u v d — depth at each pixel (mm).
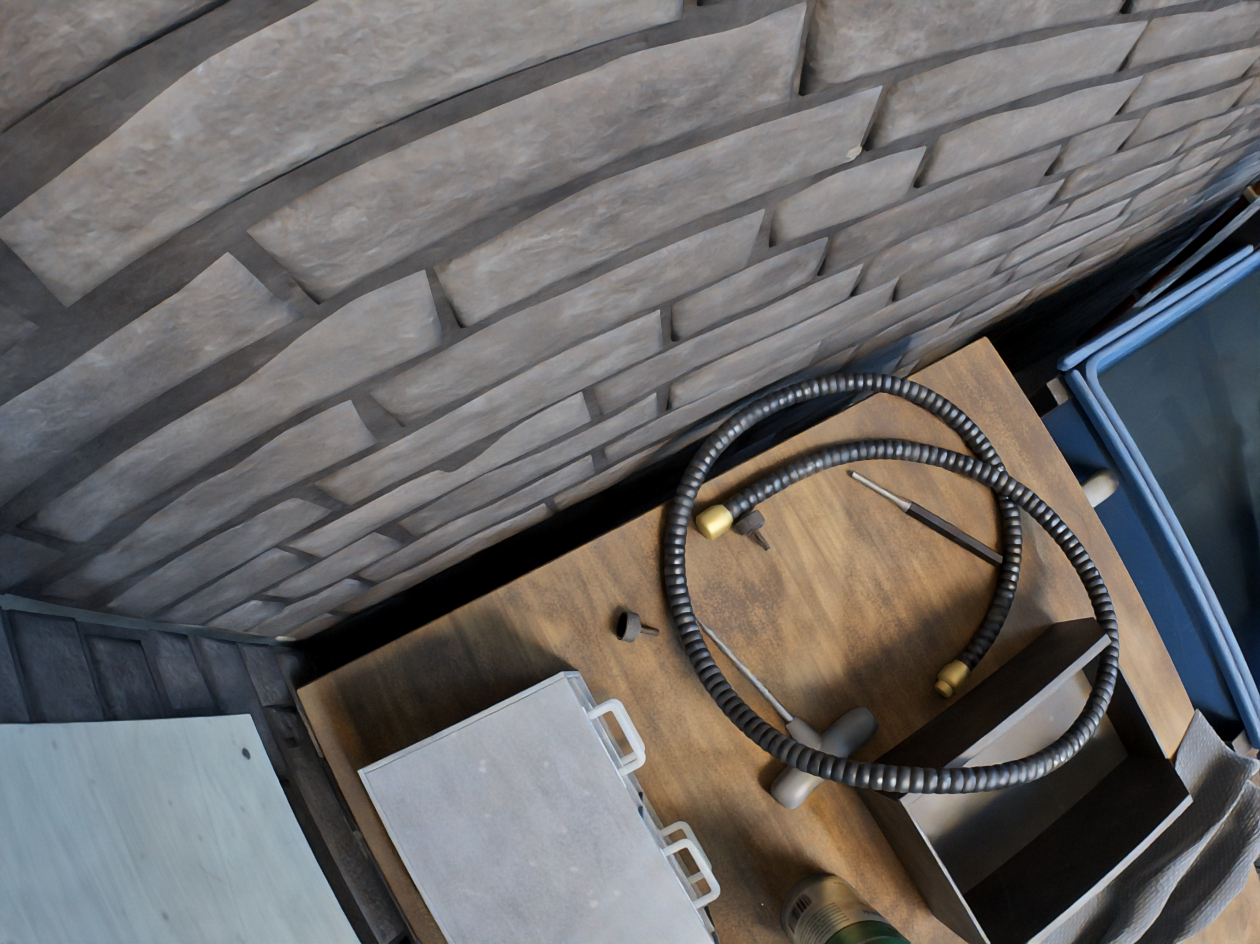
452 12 162
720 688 512
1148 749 500
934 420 614
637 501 797
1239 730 628
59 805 236
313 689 554
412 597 705
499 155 223
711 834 528
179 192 164
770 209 351
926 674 559
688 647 538
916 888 514
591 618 571
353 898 479
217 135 156
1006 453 607
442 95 186
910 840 447
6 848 194
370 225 221
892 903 511
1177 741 539
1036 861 482
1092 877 410
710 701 555
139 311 194
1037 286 827
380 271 249
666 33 208
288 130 169
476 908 402
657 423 582
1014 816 524
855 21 231
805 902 476
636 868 410
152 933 246
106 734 294
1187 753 534
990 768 408
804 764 446
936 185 416
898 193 391
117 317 190
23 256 147
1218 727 669
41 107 118
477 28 170
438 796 420
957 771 407
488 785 422
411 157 204
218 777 373
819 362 660
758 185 317
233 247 198
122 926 231
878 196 383
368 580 587
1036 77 324
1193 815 508
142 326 200
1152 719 545
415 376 325
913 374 626
